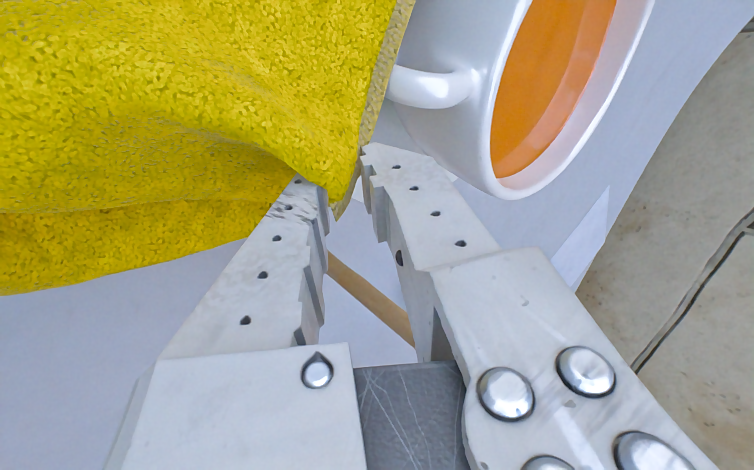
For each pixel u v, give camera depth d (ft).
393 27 0.356
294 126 0.306
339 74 0.361
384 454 0.171
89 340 0.497
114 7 0.292
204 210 0.453
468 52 0.383
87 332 0.491
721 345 2.105
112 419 0.573
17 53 0.255
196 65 0.290
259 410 0.174
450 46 0.398
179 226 0.447
